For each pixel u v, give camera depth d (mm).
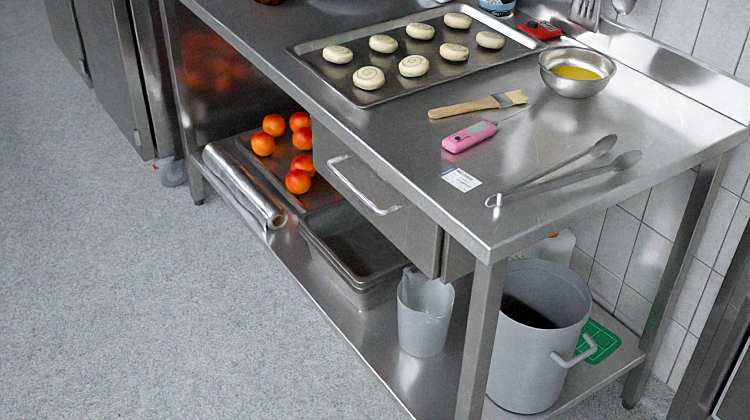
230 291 2369
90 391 2050
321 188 2385
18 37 3800
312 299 2027
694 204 1605
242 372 2112
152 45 2389
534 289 1755
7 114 3201
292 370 2121
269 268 2456
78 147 3006
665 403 1991
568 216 1261
